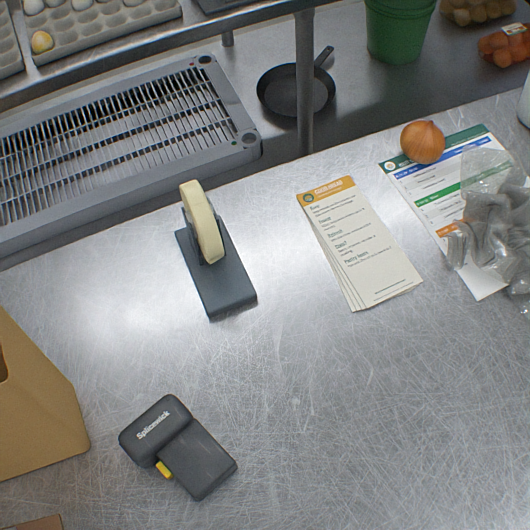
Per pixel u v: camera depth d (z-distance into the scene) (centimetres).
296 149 178.9
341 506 72.8
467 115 103.1
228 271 87.9
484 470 73.7
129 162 180.1
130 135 177.1
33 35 113.0
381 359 82.1
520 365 80.3
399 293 86.5
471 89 188.8
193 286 89.1
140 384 82.1
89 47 111.8
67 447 74.3
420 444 76.0
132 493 74.8
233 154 171.3
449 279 87.5
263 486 74.6
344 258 89.5
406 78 192.1
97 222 169.9
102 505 74.1
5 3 118.9
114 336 85.8
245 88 192.8
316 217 93.3
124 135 177.3
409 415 78.0
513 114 103.0
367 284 87.2
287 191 96.6
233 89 183.9
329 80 189.3
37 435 68.0
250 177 98.3
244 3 114.9
